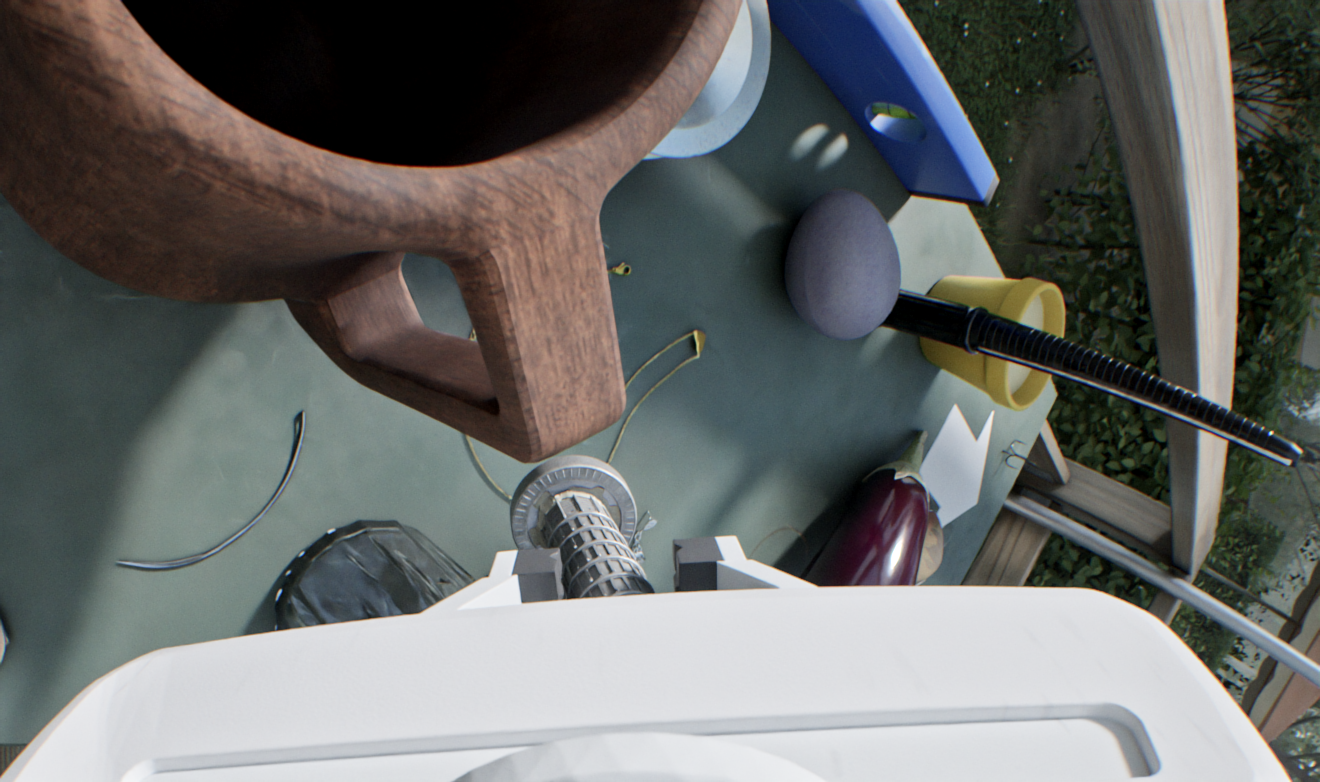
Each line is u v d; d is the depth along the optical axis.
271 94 0.142
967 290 0.350
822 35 0.202
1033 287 0.318
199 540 0.231
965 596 0.107
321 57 0.142
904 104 0.228
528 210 0.080
